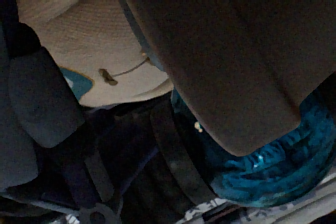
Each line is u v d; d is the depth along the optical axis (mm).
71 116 301
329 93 427
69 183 309
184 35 178
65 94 300
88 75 1314
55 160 304
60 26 1256
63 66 1305
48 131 294
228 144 201
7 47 284
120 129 390
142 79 1337
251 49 182
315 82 215
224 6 178
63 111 297
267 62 190
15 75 285
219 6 177
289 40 193
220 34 179
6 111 285
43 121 292
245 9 184
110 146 381
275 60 193
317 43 200
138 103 1809
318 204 1993
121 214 412
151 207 424
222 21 178
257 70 185
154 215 427
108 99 1403
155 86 1391
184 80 181
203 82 183
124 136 386
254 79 186
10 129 288
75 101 307
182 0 177
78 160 304
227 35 179
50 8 1238
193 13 177
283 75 198
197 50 179
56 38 1264
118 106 1791
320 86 425
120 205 325
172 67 179
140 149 370
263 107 194
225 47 180
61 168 308
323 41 201
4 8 282
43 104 290
